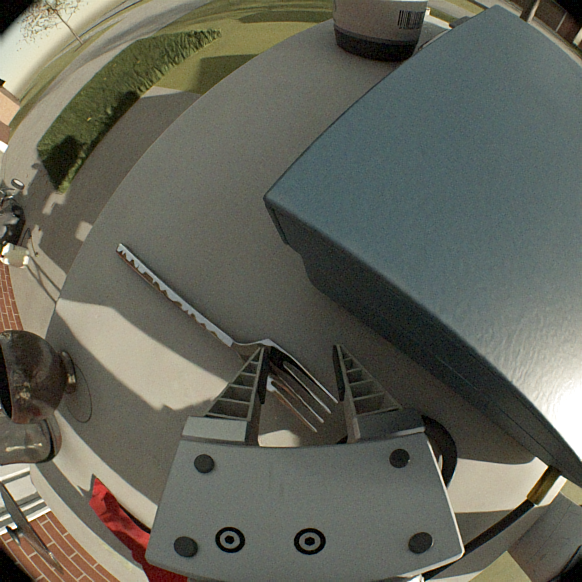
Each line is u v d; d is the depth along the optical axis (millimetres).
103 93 1215
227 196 158
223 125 170
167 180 168
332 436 131
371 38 137
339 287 80
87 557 286
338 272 62
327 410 108
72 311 166
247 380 112
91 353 157
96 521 134
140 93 1169
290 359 134
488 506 102
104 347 156
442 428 114
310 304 143
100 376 154
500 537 88
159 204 166
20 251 1045
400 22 109
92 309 162
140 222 166
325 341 139
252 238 152
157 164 173
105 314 160
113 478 141
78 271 170
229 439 73
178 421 142
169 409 144
